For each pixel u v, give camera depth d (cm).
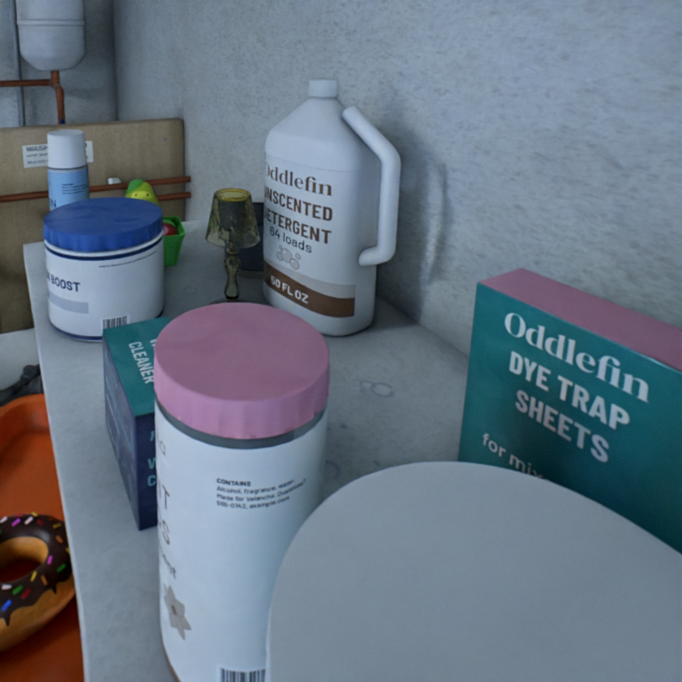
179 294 68.7
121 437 39.5
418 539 19.0
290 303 62.2
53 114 200.9
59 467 41.8
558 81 44.7
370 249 56.7
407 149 61.7
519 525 19.6
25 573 47.3
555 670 16.1
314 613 16.7
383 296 67.8
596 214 42.6
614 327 32.4
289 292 62.0
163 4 142.9
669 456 29.6
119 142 129.6
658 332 31.9
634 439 30.7
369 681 15.3
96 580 33.1
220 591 25.3
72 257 56.6
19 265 126.7
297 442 24.3
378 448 43.5
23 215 124.9
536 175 47.2
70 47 167.5
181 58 132.8
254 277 72.6
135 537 35.9
